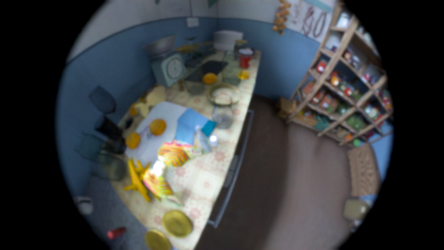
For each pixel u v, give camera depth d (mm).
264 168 952
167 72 385
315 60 657
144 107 331
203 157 256
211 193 201
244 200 764
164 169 107
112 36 128
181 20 412
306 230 422
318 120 1016
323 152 992
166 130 300
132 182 170
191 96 399
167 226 128
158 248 78
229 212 693
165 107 362
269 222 594
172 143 153
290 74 1031
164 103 376
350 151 805
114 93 264
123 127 300
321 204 570
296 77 1017
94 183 125
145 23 228
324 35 404
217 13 683
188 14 421
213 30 820
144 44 304
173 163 115
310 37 525
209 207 180
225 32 653
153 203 165
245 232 552
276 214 638
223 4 569
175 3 273
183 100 385
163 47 288
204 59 670
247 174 922
